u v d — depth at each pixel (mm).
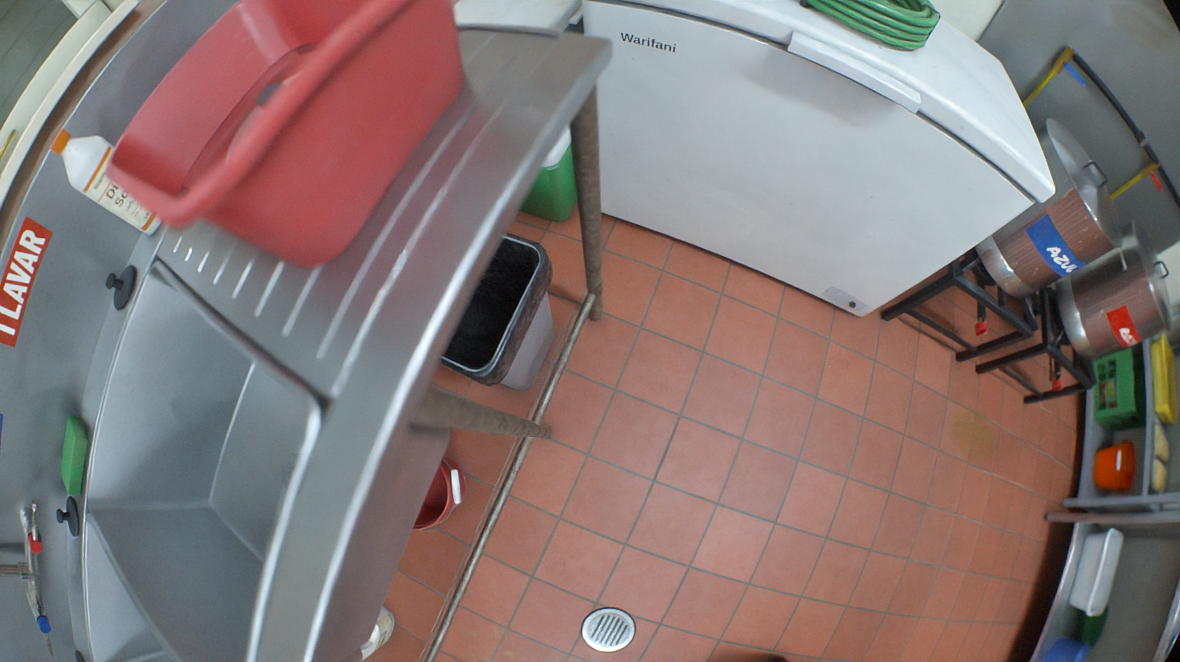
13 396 148
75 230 230
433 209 291
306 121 186
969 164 435
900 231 692
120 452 306
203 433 478
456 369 690
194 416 454
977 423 971
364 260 286
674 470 1059
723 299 1188
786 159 710
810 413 1066
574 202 1294
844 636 835
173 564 303
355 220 282
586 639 928
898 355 1084
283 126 171
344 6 292
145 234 347
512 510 1059
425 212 295
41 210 163
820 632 855
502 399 1152
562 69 329
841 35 412
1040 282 563
